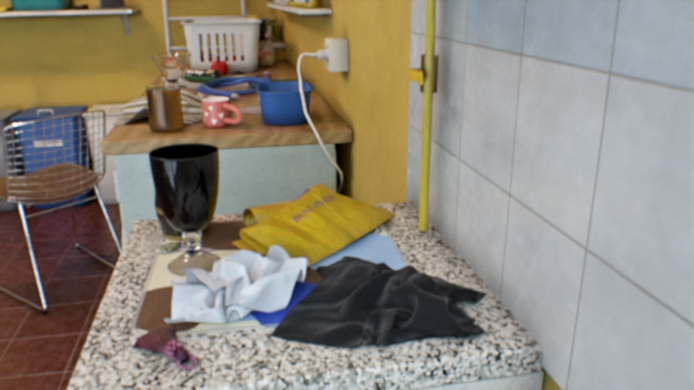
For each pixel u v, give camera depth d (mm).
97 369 563
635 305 446
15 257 2932
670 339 410
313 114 1711
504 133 649
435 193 893
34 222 3390
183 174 698
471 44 721
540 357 599
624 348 463
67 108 3662
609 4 452
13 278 2711
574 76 507
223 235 876
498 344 602
